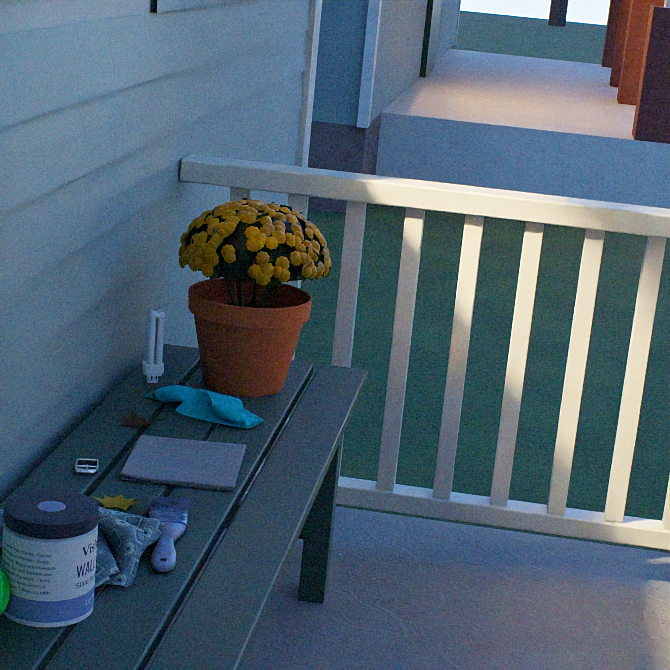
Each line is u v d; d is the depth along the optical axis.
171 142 2.841
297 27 4.091
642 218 2.798
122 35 2.415
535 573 3.021
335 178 2.862
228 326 2.487
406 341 2.945
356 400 2.612
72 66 2.168
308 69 4.327
